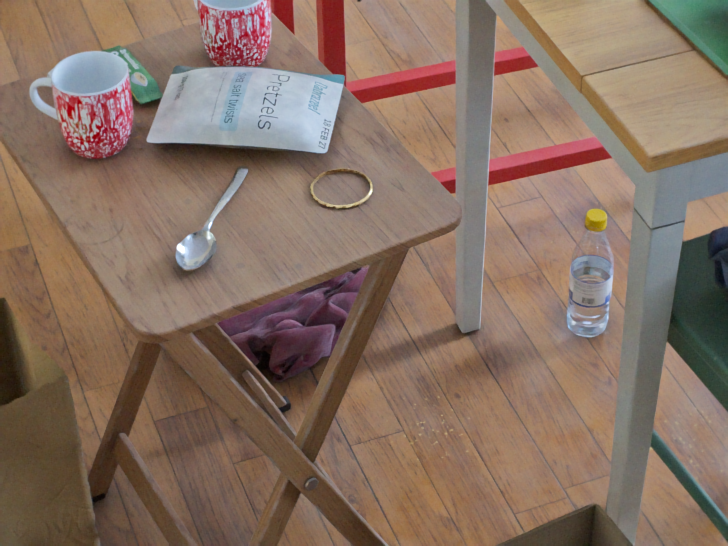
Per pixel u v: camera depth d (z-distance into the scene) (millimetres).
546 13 1952
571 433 2472
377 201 1824
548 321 2652
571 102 2007
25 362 2195
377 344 2620
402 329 2644
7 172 2961
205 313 1695
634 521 2210
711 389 1990
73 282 2740
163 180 1858
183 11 3341
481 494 2387
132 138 1917
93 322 2668
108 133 1859
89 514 2227
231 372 2408
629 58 1881
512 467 2425
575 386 2544
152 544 2328
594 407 2511
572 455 2440
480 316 2621
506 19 2136
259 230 1791
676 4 1952
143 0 3374
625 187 2901
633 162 1884
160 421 2504
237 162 1880
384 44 3240
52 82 1840
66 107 1838
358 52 3221
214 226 1797
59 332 2652
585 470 2418
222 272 1742
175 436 2481
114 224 1802
